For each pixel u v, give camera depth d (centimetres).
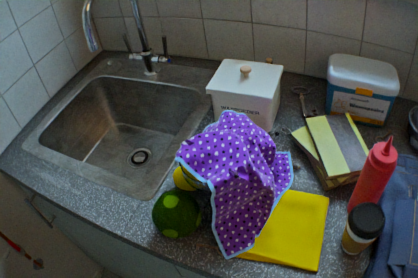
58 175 71.0
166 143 103.4
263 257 51.1
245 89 66.0
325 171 56.9
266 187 49.9
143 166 97.5
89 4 62.4
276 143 69.6
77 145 98.9
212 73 90.8
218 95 68.6
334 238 52.1
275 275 49.2
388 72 62.8
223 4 79.8
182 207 51.7
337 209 56.1
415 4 51.8
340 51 75.1
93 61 108.0
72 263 121.2
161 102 96.6
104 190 66.3
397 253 42.1
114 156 102.3
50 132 87.0
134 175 95.6
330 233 52.9
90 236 86.5
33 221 97.4
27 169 73.8
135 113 106.1
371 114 66.0
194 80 89.5
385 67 64.2
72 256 120.7
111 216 61.4
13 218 88.1
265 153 58.1
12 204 87.1
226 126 58.4
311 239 51.9
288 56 83.8
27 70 82.4
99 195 65.5
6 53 72.9
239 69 71.4
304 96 79.5
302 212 56.2
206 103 81.5
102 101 105.5
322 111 74.9
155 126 106.3
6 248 85.5
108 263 114.3
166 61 88.8
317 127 64.3
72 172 71.0
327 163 57.6
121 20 98.4
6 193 84.2
